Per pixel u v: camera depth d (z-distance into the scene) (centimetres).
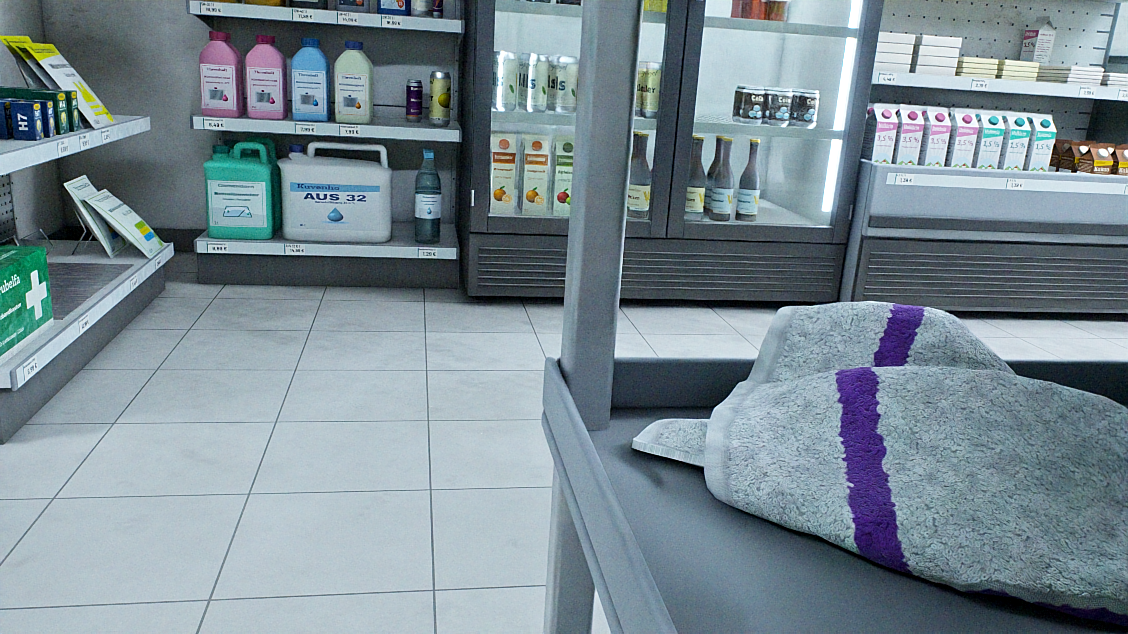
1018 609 32.3
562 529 46.9
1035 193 274.3
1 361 157.3
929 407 38.7
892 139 275.6
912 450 37.2
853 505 34.9
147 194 299.4
